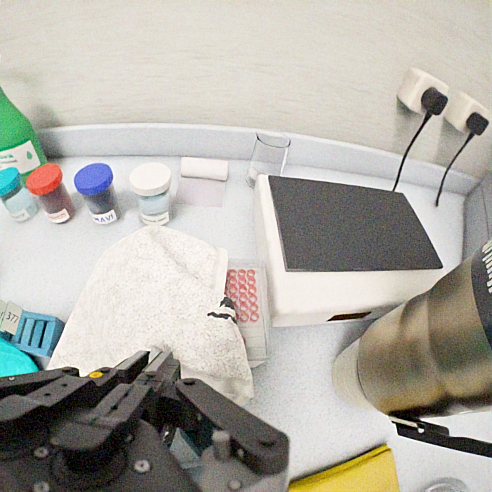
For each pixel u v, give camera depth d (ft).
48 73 0.940
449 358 0.289
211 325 0.502
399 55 0.922
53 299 0.788
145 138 1.257
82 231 0.990
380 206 0.992
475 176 1.554
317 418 0.654
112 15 0.784
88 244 0.955
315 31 0.889
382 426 0.630
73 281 0.846
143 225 1.049
